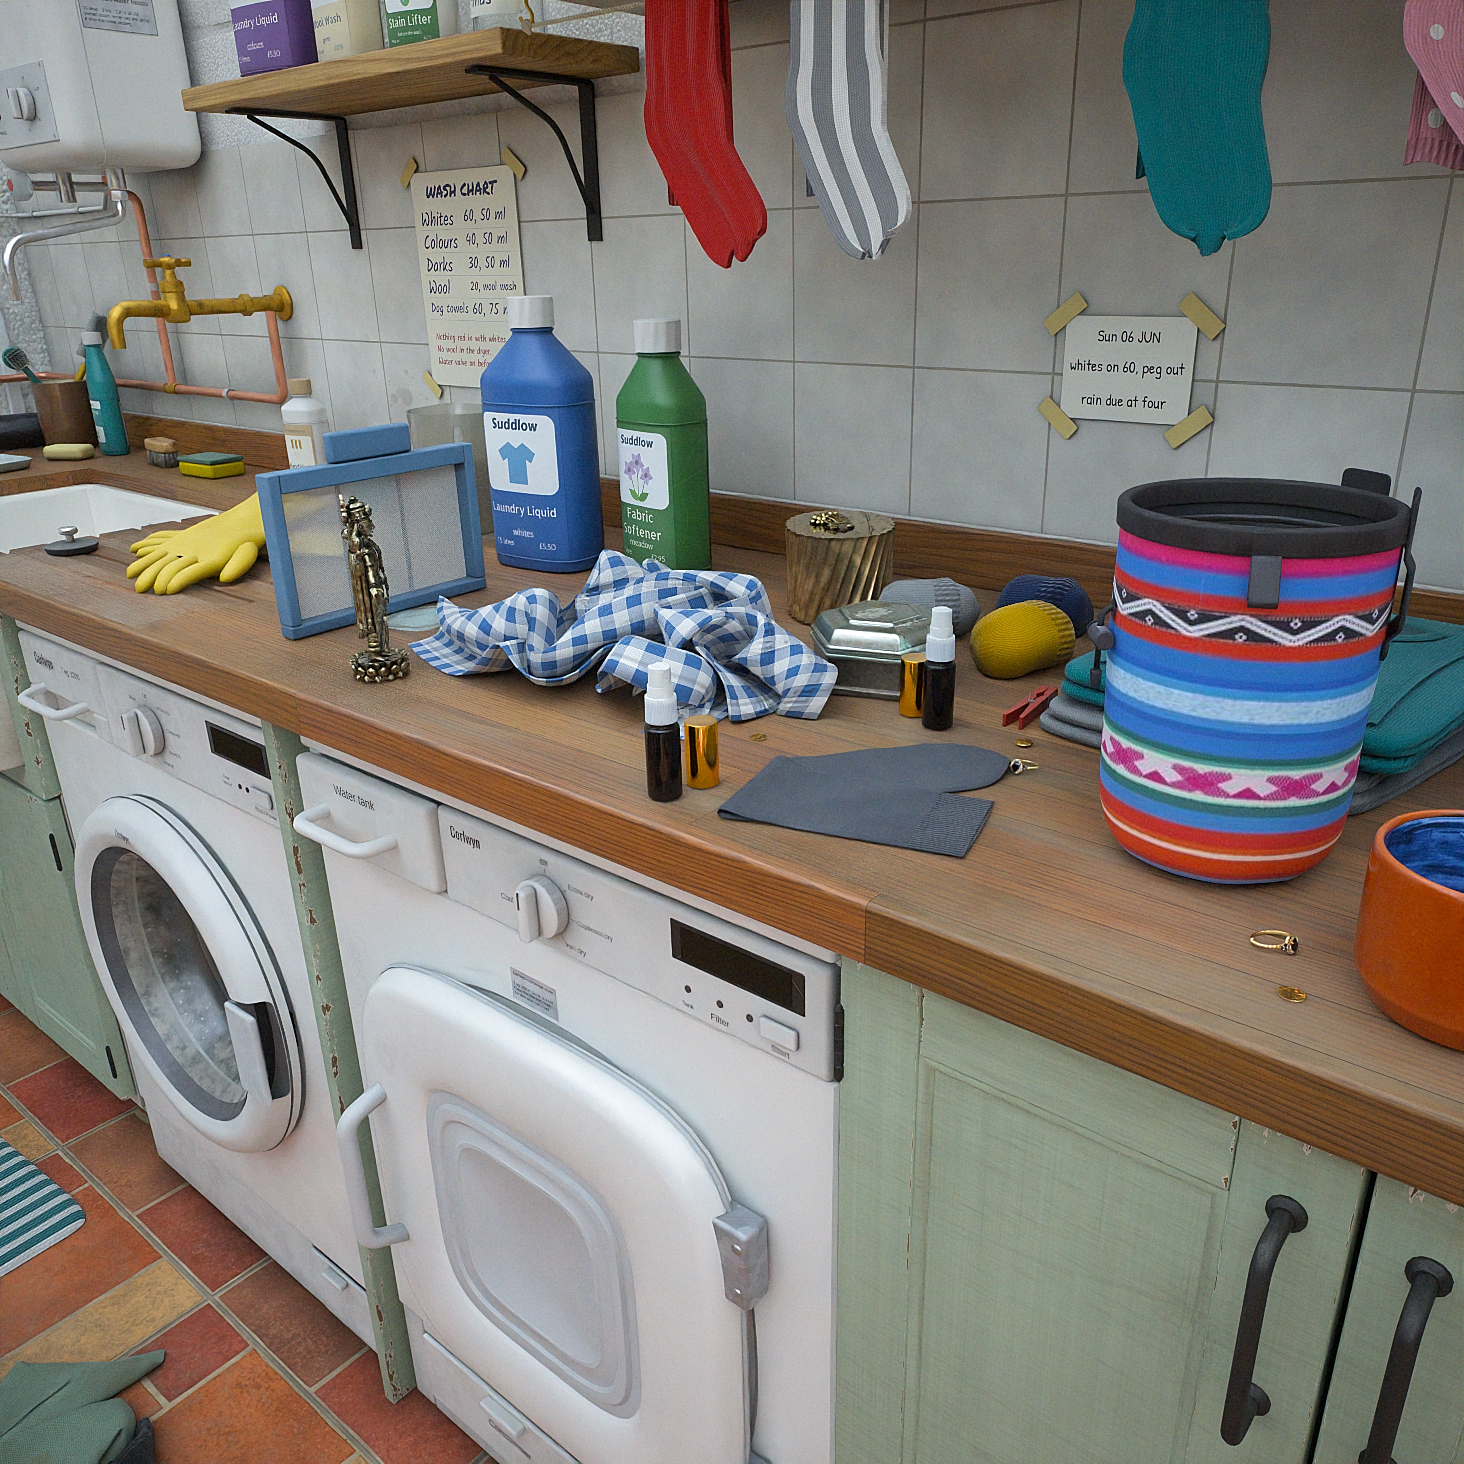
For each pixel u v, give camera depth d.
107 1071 1.723
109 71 1.745
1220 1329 0.607
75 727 1.446
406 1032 1.038
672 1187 0.851
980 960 0.603
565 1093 0.904
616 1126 0.874
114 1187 1.733
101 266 2.218
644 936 0.839
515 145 1.464
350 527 0.955
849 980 0.701
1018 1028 0.632
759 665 0.891
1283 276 0.970
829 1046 0.754
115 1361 1.454
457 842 0.959
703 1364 0.895
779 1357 0.900
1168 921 0.618
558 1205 0.971
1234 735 0.601
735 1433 0.922
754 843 0.710
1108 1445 0.690
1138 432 1.083
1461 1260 0.515
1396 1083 0.496
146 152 1.812
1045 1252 0.675
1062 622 0.965
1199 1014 0.544
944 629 0.840
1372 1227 0.537
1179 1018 0.542
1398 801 0.744
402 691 0.972
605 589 1.020
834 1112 0.778
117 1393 1.416
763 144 1.241
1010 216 1.098
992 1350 0.727
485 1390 1.262
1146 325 1.047
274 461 2.018
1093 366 1.088
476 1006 0.983
